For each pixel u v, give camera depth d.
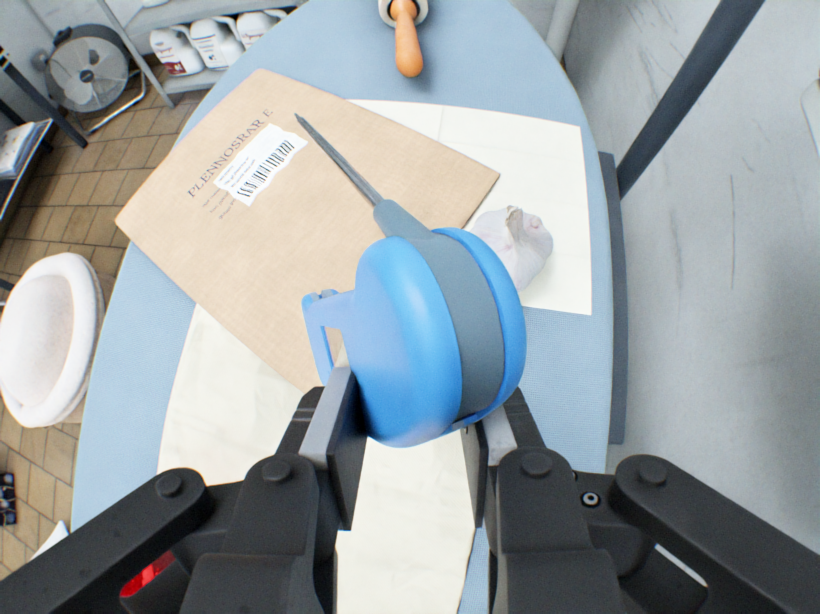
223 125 0.317
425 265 0.052
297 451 0.070
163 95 1.477
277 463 0.058
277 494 0.053
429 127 0.309
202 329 0.260
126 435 0.239
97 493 0.224
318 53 0.348
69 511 1.016
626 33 0.805
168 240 0.282
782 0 0.271
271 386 0.247
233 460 0.232
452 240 0.058
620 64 0.866
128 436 0.238
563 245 0.272
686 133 0.579
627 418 0.732
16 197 1.458
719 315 0.479
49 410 0.830
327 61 0.343
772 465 0.314
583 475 0.059
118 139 1.547
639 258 0.776
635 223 0.805
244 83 0.335
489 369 0.053
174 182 0.300
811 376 0.283
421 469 0.229
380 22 0.362
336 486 0.067
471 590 0.204
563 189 0.287
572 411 0.237
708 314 0.509
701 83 0.257
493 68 0.332
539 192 0.286
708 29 0.214
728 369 0.441
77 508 0.219
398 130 0.303
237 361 0.252
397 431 0.067
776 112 0.337
